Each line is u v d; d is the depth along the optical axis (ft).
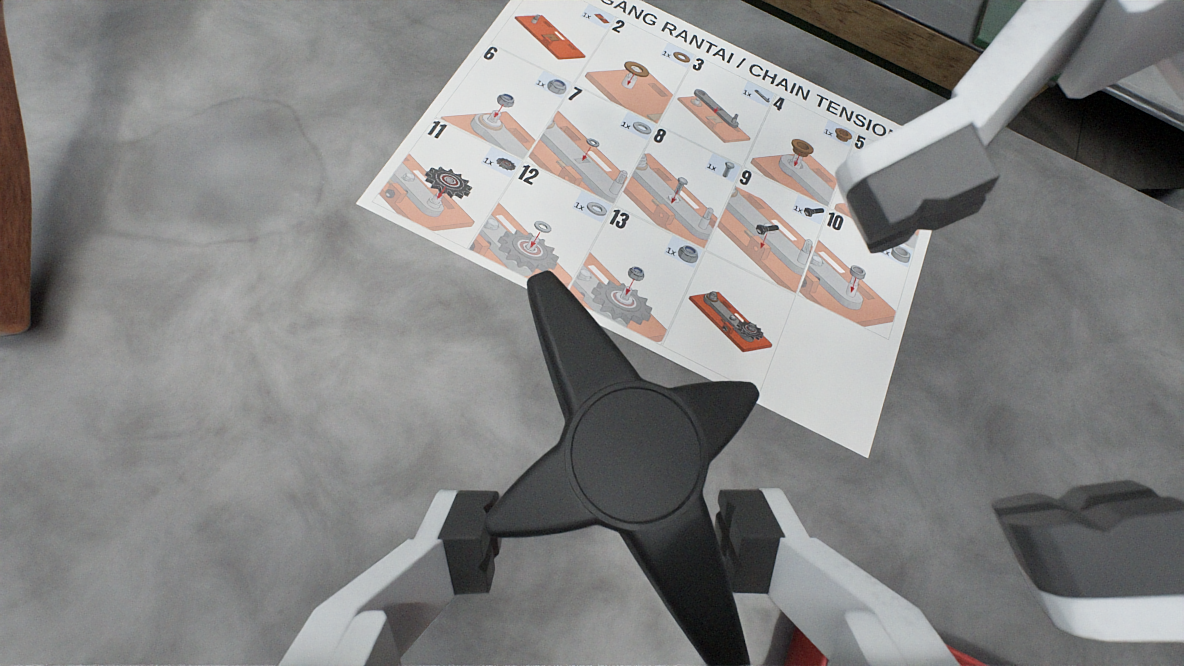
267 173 0.875
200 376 0.765
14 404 0.724
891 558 0.815
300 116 0.916
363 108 0.937
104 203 0.825
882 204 0.229
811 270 0.952
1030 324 0.980
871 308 0.944
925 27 1.204
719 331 0.892
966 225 1.032
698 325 0.890
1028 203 1.069
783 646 0.756
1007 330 0.970
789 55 1.109
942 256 1.002
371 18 0.999
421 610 0.293
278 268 0.829
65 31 0.907
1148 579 0.172
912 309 0.957
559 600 0.737
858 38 1.296
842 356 0.908
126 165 0.848
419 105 0.954
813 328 0.917
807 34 1.134
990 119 0.210
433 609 0.303
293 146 0.896
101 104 0.875
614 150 0.976
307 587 0.702
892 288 0.963
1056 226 1.061
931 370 0.924
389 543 0.731
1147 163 5.082
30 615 0.655
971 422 0.903
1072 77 0.225
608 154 0.972
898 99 1.111
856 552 0.810
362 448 0.764
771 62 1.096
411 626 0.288
